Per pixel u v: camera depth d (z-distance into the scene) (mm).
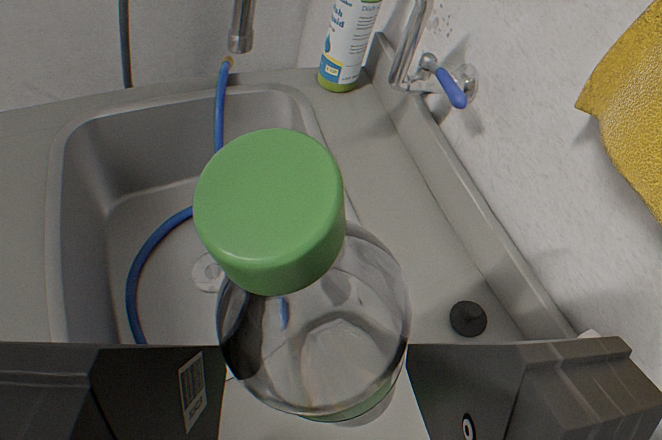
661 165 267
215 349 75
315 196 55
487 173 470
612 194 383
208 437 59
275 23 662
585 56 354
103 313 191
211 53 569
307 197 54
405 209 457
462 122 471
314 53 717
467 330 419
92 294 176
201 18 485
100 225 221
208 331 308
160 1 371
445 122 490
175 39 460
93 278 185
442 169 470
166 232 301
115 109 204
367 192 430
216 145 327
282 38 711
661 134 261
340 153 428
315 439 261
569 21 351
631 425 69
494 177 465
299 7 682
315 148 57
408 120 488
